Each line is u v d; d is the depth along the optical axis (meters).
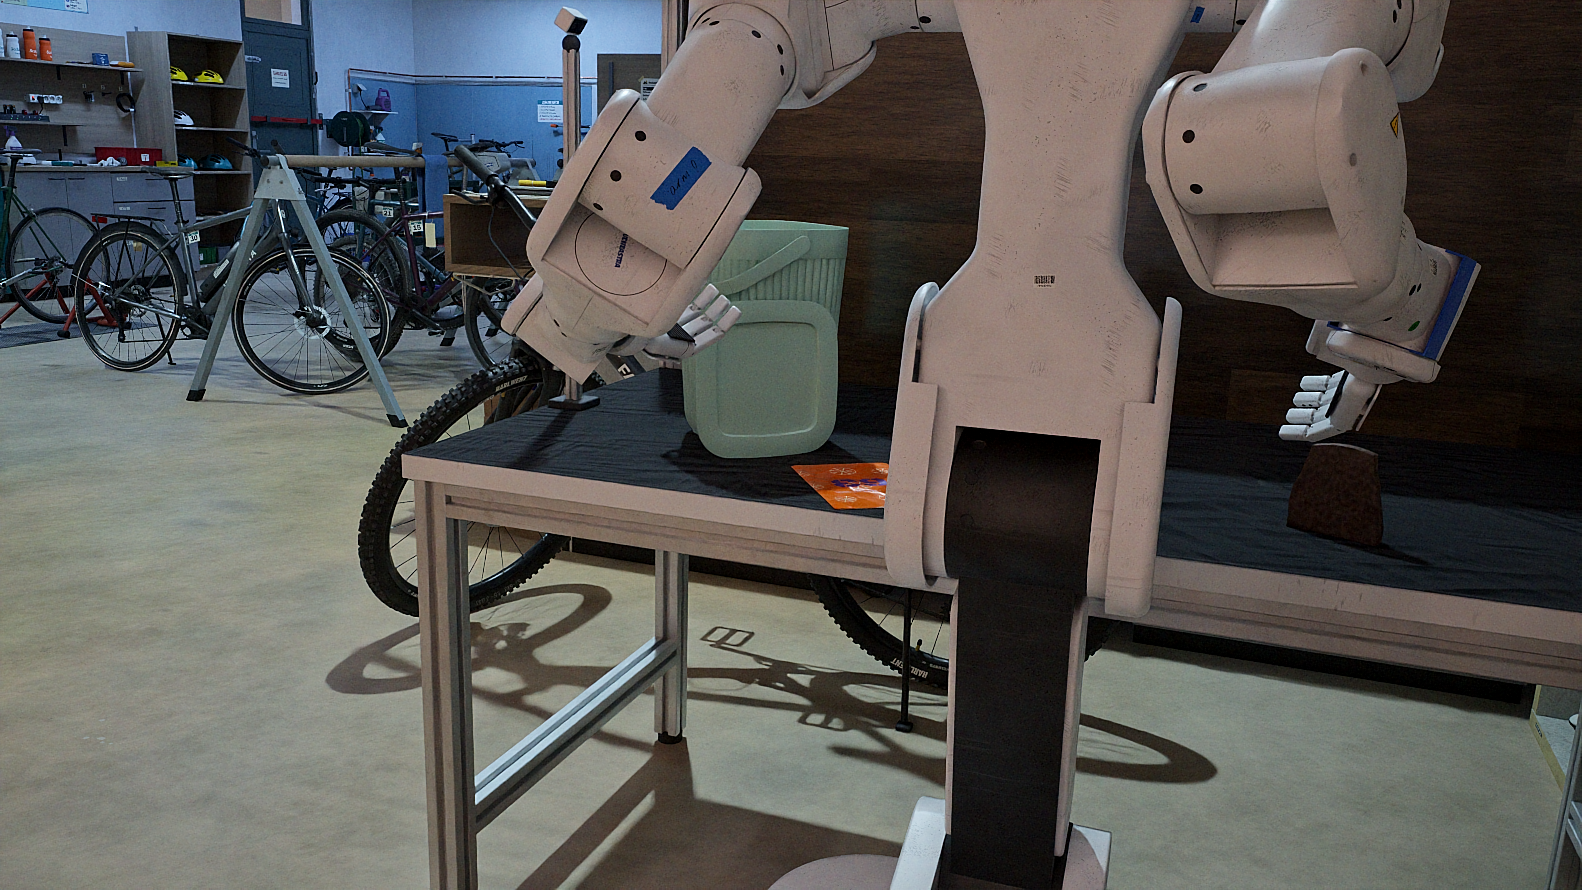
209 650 2.805
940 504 1.011
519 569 3.160
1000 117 0.981
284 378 5.591
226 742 2.383
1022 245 0.985
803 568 1.443
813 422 1.675
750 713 2.578
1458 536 1.387
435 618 1.666
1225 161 0.726
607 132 0.843
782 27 0.935
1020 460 1.005
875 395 2.096
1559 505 1.532
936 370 1.016
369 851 2.033
